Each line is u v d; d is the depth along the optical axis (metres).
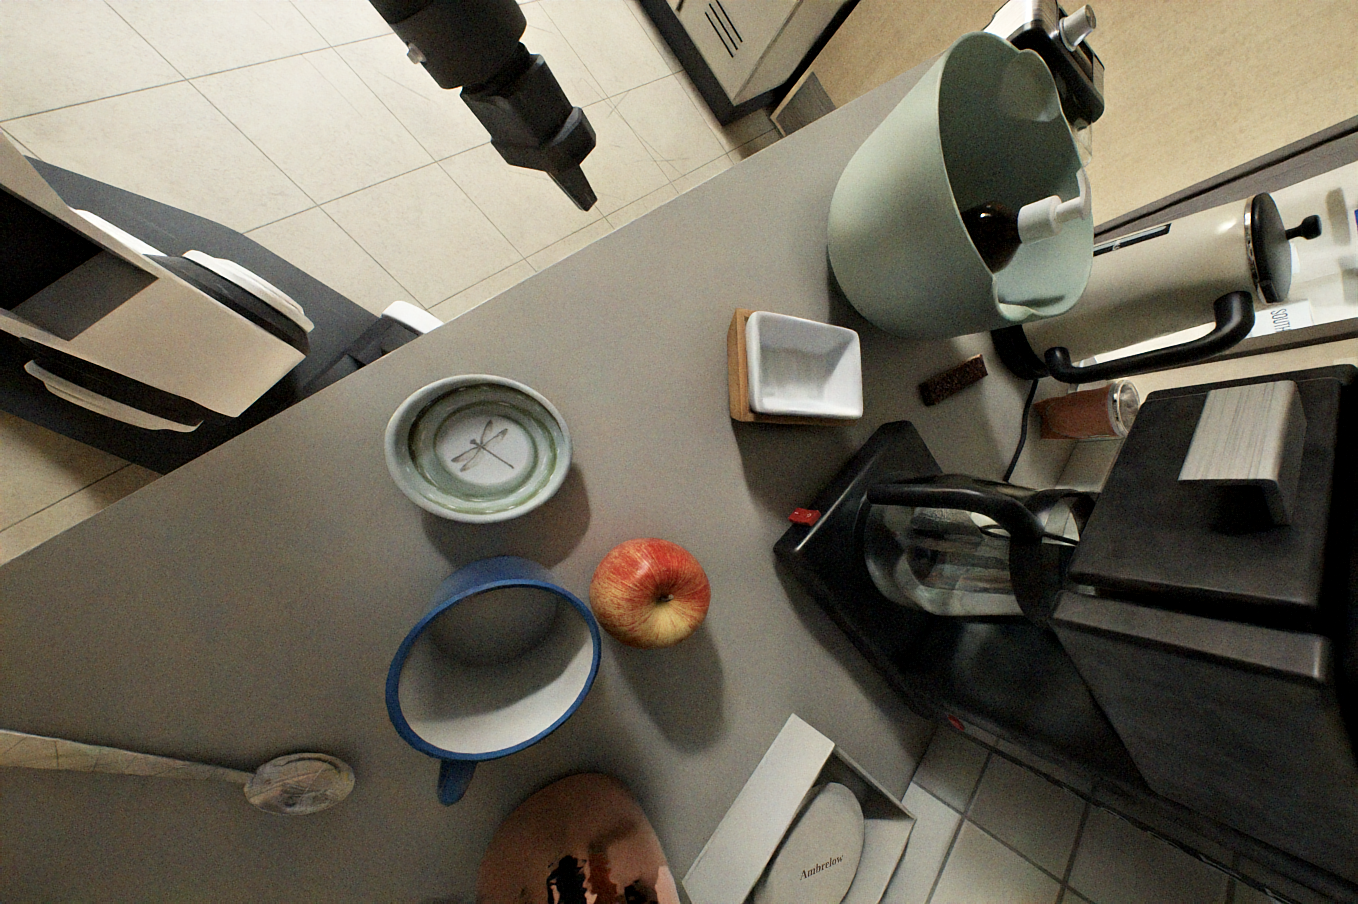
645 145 1.338
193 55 0.854
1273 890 0.219
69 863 0.176
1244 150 1.039
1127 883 0.300
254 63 0.898
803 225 0.400
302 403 0.219
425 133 1.045
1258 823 0.187
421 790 0.235
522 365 0.272
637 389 0.310
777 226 0.384
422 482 0.231
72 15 0.780
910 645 0.379
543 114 0.338
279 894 0.205
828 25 1.323
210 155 0.858
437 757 0.162
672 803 0.306
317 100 0.946
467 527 0.252
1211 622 0.149
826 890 0.319
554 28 1.216
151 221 0.700
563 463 0.260
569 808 0.240
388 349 0.783
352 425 0.229
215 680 0.199
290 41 0.929
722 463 0.342
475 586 0.172
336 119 0.961
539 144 0.350
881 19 1.212
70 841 0.176
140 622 0.189
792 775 0.319
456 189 1.072
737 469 0.349
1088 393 0.545
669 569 0.243
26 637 0.174
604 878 0.202
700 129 1.443
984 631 0.357
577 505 0.284
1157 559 0.169
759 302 0.369
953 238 0.275
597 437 0.293
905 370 0.463
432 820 0.236
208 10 0.868
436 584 0.243
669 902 0.207
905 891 0.366
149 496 0.192
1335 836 0.162
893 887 0.373
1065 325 0.498
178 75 0.842
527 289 0.276
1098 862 0.315
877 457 0.374
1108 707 0.198
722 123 1.479
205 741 0.196
